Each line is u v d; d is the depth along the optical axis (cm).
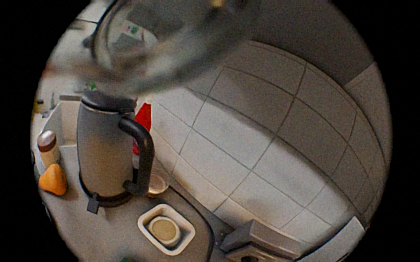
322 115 14.7
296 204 17.4
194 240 16.7
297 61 16.0
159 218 16.5
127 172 16.8
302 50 12.7
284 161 19.7
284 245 10.4
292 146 19.0
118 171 13.9
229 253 13.0
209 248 15.7
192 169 31.2
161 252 10.6
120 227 10.3
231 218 25.7
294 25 7.7
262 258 9.3
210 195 28.7
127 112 12.2
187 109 31.3
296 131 18.3
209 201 28.9
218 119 26.8
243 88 23.4
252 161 23.2
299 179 17.7
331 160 13.4
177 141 33.6
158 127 38.3
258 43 20.0
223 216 26.9
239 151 24.6
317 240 9.9
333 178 12.6
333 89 11.9
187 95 31.2
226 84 25.3
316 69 13.6
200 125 29.3
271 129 21.0
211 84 27.3
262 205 21.7
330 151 13.7
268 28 13.1
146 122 29.0
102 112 8.7
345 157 10.8
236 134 24.8
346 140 10.8
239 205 24.8
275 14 7.8
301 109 17.4
